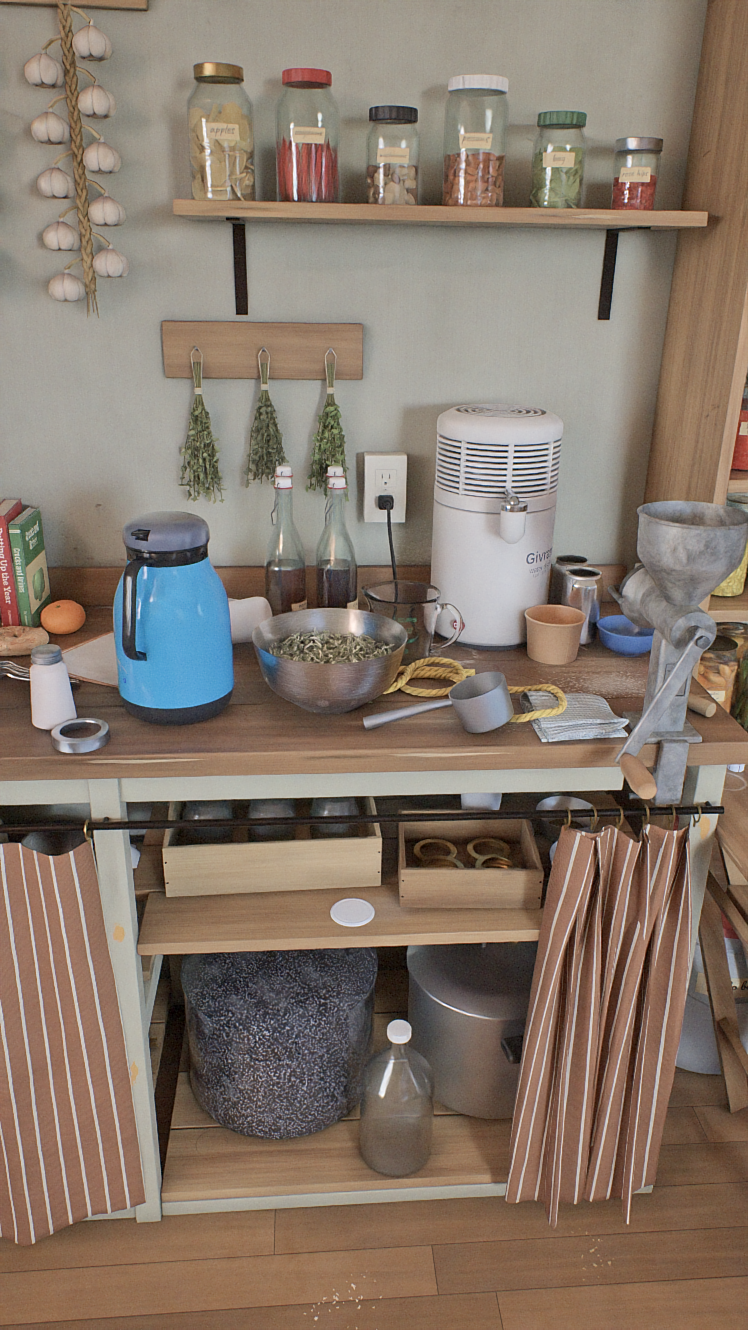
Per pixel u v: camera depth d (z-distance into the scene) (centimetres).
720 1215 165.5
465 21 146.8
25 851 130.9
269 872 152.6
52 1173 152.4
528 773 134.8
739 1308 151.0
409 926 146.7
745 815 143.1
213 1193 162.6
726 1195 169.1
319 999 165.8
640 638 153.7
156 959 166.2
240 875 152.2
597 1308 150.5
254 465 166.1
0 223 152.5
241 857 151.0
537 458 148.1
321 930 145.5
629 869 135.6
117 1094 149.5
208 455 166.5
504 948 178.0
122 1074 148.5
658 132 154.8
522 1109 153.1
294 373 162.9
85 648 156.1
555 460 151.5
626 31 149.0
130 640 123.0
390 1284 153.3
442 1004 168.9
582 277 162.3
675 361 162.2
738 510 122.4
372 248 158.0
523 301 163.1
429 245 158.5
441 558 157.9
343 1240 160.0
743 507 180.3
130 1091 150.5
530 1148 157.4
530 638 154.7
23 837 195.7
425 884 149.3
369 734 130.5
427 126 151.9
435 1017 172.3
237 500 172.4
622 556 182.2
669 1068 153.7
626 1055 151.7
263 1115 168.2
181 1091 181.3
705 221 141.8
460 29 147.2
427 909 150.6
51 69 137.9
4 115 146.9
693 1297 152.4
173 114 148.6
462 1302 150.9
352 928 146.0
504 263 160.5
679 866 142.2
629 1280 154.7
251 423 167.4
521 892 150.0
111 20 143.3
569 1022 145.1
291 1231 161.3
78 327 159.2
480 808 168.2
